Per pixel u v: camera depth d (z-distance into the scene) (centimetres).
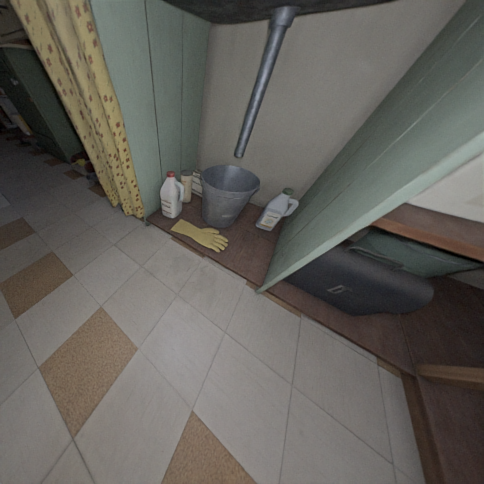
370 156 33.0
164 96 53.9
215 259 62.9
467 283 58.8
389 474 32.8
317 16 43.4
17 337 48.9
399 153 24.8
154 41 42.6
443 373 35.5
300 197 75.5
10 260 68.9
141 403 39.4
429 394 36.6
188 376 43.1
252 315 54.4
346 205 31.3
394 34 38.7
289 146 65.5
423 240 23.4
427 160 19.2
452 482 28.6
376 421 37.9
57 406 38.9
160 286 61.4
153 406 39.1
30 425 36.7
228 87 65.5
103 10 31.7
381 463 33.7
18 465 32.9
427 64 31.7
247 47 55.1
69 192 109.2
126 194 65.5
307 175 68.1
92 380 42.2
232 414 38.3
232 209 63.6
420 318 48.3
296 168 69.0
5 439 35.2
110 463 33.2
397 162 24.1
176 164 79.9
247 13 35.7
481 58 20.0
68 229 83.2
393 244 44.3
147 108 50.7
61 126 121.9
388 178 24.1
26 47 89.9
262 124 66.4
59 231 82.0
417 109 26.7
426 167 18.8
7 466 32.8
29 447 34.5
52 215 91.2
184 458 33.8
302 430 36.7
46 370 43.5
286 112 59.5
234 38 55.6
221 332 50.6
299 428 36.9
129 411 38.4
